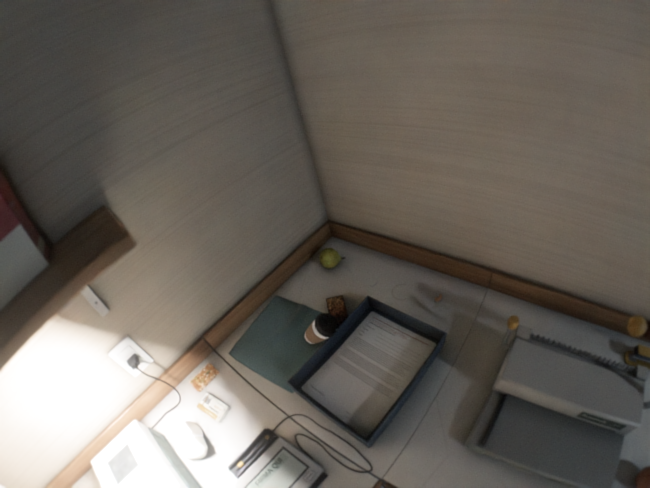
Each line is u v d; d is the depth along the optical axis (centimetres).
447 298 81.0
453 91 55.2
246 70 68.5
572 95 38.6
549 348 51.7
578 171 45.9
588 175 44.6
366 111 72.9
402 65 58.5
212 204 73.3
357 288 92.1
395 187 82.9
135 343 62.3
